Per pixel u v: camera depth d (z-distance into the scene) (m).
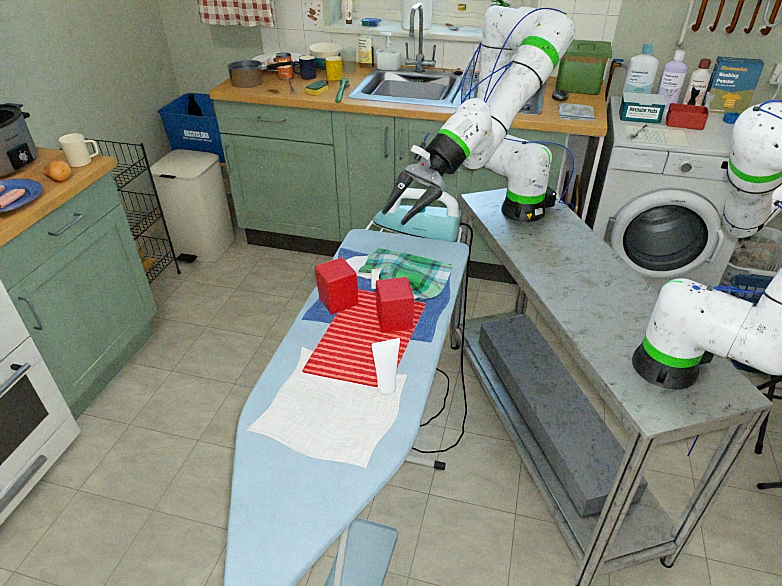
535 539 1.910
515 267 1.809
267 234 3.246
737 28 2.537
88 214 2.111
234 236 3.347
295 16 2.999
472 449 2.194
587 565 1.692
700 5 2.521
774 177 1.232
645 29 2.630
